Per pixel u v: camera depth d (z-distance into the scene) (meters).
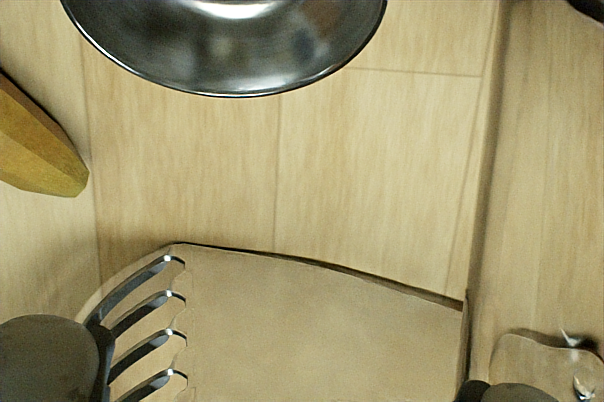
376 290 0.429
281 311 0.417
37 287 0.445
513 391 0.183
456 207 0.410
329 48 0.265
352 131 0.392
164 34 0.270
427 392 0.416
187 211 0.417
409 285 0.435
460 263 0.427
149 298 0.420
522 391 0.183
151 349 0.415
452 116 0.386
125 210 0.418
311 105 0.386
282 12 0.269
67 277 0.441
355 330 0.419
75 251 0.432
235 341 0.410
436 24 0.364
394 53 0.371
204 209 0.416
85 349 0.172
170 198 0.414
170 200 0.414
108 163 0.405
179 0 0.269
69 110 0.391
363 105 0.385
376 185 0.406
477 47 0.369
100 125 0.395
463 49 0.369
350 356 0.414
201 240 0.426
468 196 0.407
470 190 0.405
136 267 0.436
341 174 0.403
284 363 0.408
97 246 0.430
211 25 0.271
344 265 0.430
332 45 0.265
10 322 0.174
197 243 0.427
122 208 0.418
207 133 0.395
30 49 0.377
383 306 0.427
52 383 0.167
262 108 0.387
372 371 0.413
